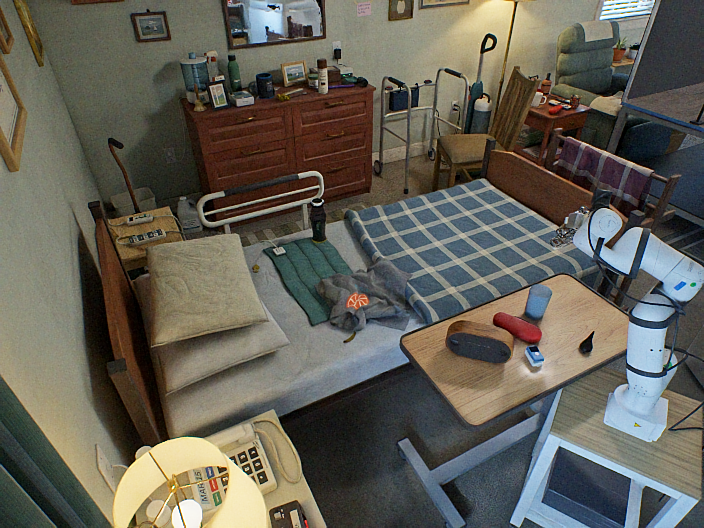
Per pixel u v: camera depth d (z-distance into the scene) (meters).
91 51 2.811
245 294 1.626
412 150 4.356
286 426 1.665
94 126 3.037
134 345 1.570
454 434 2.049
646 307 1.106
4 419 0.300
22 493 0.282
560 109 3.586
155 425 1.450
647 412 1.322
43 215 1.311
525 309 1.603
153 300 1.603
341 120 3.327
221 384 1.569
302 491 1.210
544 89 3.840
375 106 3.931
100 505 0.978
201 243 1.843
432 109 4.213
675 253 1.106
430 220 2.383
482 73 4.263
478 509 1.790
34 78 1.960
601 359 1.421
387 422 2.101
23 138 1.265
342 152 3.479
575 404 1.439
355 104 3.317
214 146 3.003
